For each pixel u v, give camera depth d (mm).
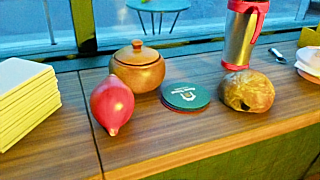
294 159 1269
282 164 1242
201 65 596
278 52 657
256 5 485
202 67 587
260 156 1104
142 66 431
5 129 334
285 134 1088
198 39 724
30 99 362
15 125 346
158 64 449
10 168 315
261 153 1092
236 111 440
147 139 370
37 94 373
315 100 481
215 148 383
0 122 323
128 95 364
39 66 390
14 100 337
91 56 619
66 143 357
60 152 342
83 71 547
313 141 1246
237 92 425
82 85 497
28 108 366
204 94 470
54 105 420
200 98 457
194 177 981
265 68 594
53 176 308
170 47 691
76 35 585
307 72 547
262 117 428
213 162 978
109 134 376
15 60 405
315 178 1477
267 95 419
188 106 434
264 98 416
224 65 588
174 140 370
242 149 1011
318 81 540
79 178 307
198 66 591
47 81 388
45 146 351
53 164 324
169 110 434
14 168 316
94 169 320
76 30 579
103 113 351
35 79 367
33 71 375
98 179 316
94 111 358
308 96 493
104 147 353
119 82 371
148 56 445
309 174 1473
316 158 1383
